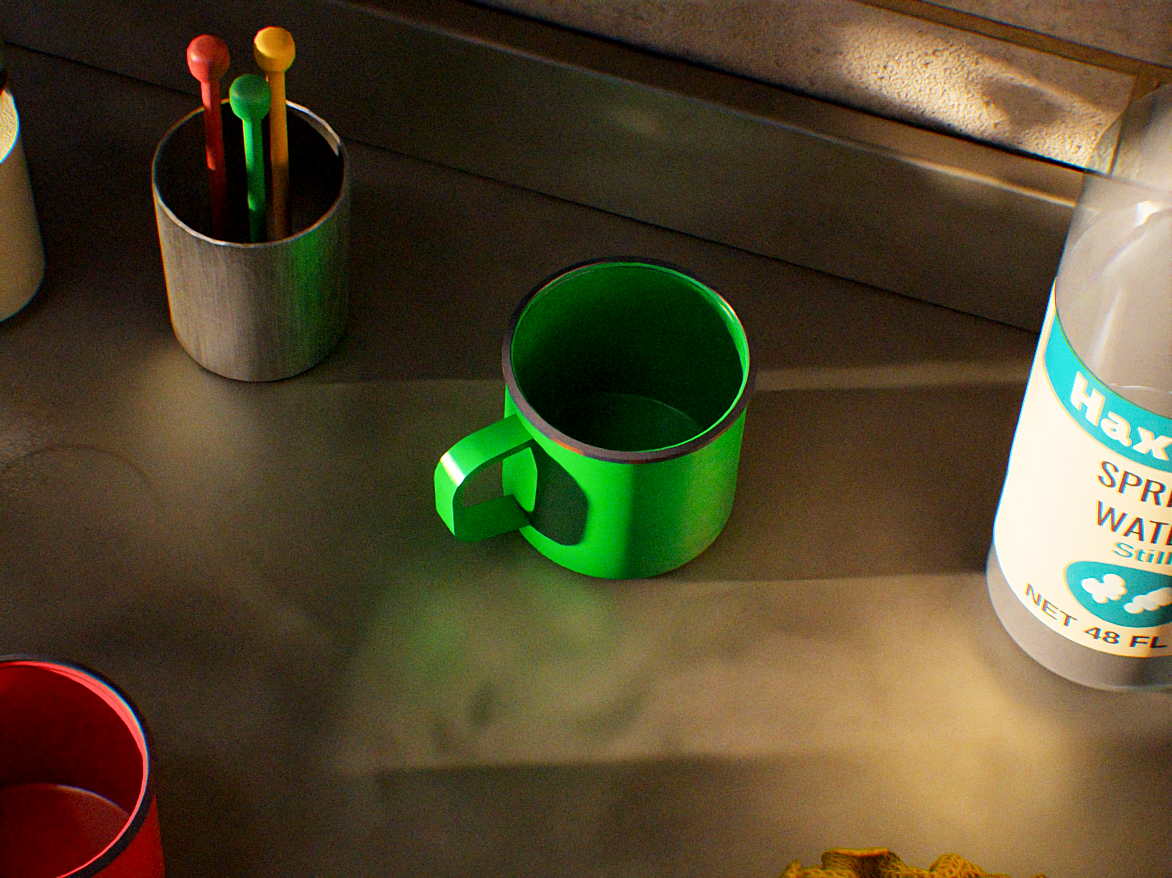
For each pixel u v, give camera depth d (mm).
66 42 1340
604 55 1258
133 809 1149
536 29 1264
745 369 1176
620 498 1174
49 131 1329
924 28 1209
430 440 1254
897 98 1243
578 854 1159
